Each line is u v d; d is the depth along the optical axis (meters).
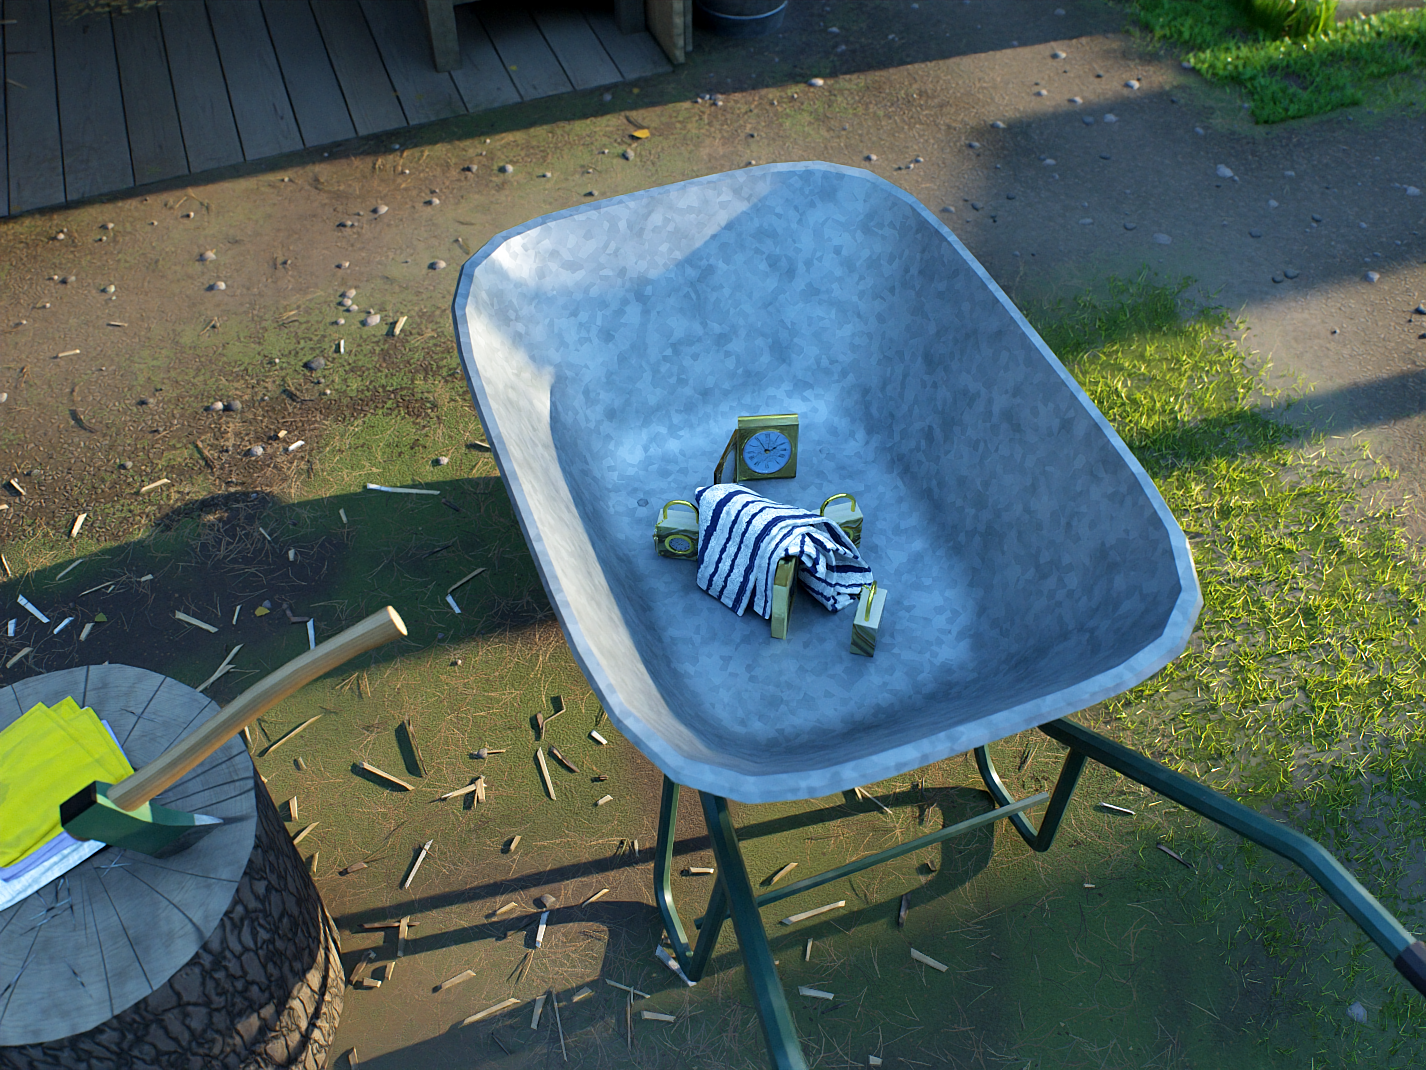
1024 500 1.557
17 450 2.329
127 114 3.033
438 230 2.732
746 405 1.836
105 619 2.080
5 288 2.626
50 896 1.324
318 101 3.055
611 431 1.784
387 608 1.218
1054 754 1.917
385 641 1.228
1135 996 1.683
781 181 1.774
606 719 1.960
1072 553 1.484
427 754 1.923
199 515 2.227
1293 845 1.235
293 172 2.872
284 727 1.953
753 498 1.595
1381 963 1.705
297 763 1.914
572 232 1.713
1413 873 1.787
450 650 2.043
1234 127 2.971
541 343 1.708
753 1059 1.635
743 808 1.864
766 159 2.889
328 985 1.620
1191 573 1.327
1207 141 2.935
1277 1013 1.664
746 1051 1.642
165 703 1.477
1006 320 1.589
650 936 1.741
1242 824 1.287
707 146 2.921
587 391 1.759
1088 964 1.712
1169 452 2.308
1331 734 1.933
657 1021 1.668
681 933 1.715
